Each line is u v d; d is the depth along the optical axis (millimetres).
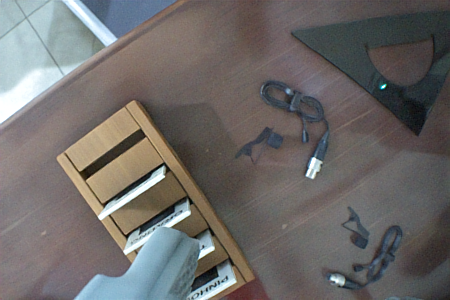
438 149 230
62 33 1110
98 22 848
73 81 271
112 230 254
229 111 256
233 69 251
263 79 248
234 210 268
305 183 256
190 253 75
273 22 239
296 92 238
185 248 75
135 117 238
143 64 260
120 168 247
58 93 274
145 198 248
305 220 260
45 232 296
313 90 243
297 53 240
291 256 267
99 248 291
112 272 292
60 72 1133
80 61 1117
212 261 248
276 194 261
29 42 1131
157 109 264
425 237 244
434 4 209
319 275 265
